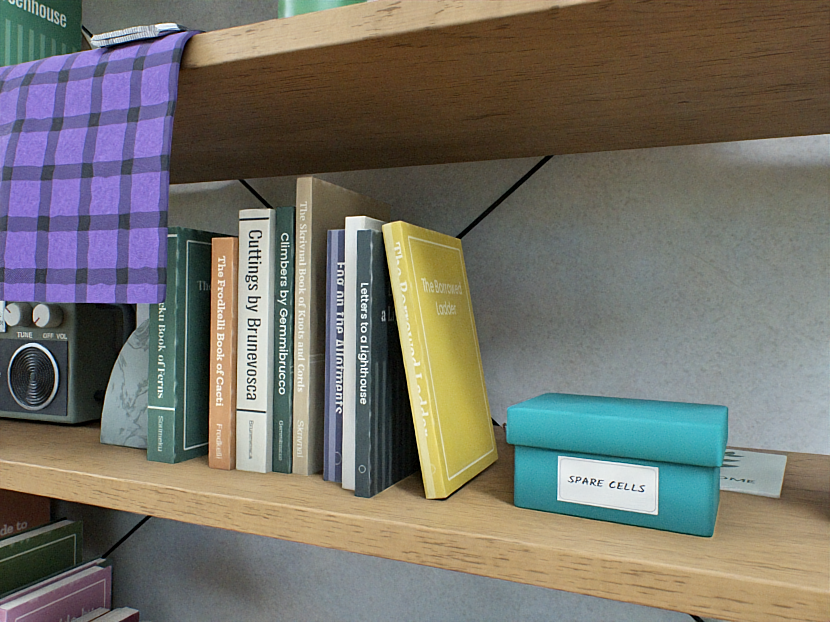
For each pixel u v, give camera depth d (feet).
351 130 2.036
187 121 1.964
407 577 2.645
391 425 1.566
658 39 1.318
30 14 2.286
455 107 1.786
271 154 2.377
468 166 2.552
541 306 2.437
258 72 1.540
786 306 2.123
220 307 1.704
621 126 1.947
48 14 2.349
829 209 2.077
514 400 2.475
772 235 2.139
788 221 2.122
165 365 1.762
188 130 2.065
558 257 2.413
